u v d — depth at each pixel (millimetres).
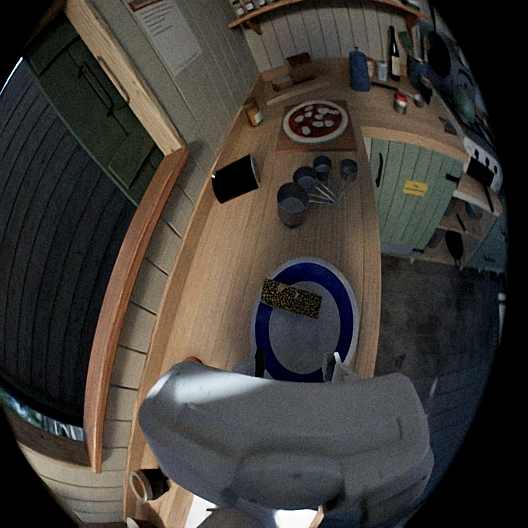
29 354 280
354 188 371
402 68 384
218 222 548
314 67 723
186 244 505
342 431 59
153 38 291
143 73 306
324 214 388
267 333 298
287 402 87
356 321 215
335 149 438
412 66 277
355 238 328
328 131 461
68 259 622
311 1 415
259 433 72
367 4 252
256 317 299
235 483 51
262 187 520
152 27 272
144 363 386
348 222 349
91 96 255
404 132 336
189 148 498
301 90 658
